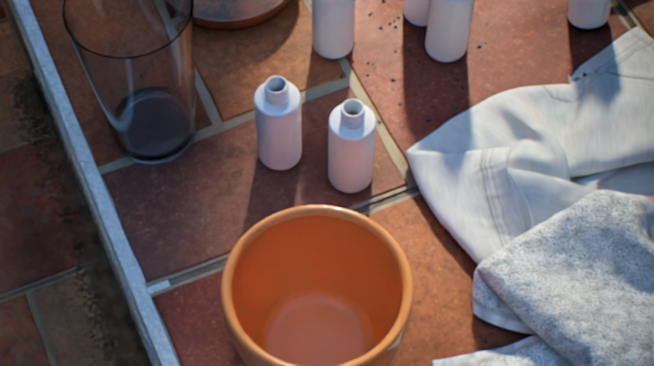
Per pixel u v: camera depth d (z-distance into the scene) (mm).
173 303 851
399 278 751
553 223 826
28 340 1521
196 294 854
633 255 812
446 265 854
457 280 848
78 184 1640
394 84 937
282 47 961
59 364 1504
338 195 889
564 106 914
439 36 918
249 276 789
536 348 800
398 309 761
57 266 1575
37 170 1653
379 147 908
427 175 876
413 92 932
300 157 904
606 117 884
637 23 955
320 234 791
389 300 787
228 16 975
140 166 911
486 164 868
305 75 946
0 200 1631
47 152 1664
